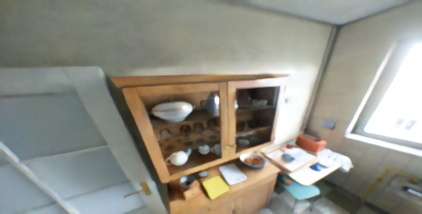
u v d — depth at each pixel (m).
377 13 0.976
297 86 1.285
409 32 0.882
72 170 0.615
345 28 1.147
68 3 0.484
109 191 0.740
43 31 0.485
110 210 0.798
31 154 0.528
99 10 0.524
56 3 0.472
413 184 0.978
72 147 0.575
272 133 0.950
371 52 1.052
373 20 1.001
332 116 1.414
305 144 1.446
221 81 0.611
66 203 0.662
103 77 0.516
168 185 0.916
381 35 0.987
